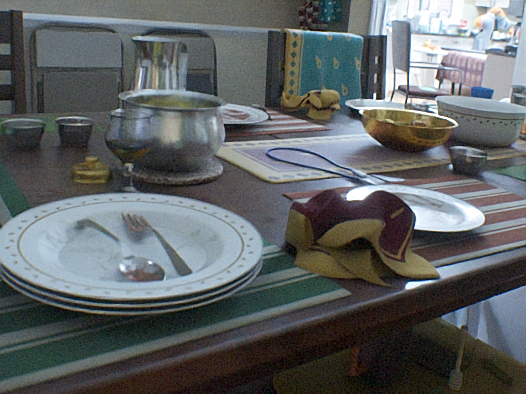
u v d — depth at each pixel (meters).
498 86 3.740
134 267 0.565
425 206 0.902
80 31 2.770
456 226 0.790
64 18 2.694
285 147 1.205
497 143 1.396
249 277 0.569
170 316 0.529
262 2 3.316
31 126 1.088
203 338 0.502
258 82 3.425
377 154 1.238
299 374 0.947
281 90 1.943
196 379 0.483
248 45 3.328
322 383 0.928
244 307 0.558
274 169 1.047
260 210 0.834
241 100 3.385
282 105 1.671
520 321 2.162
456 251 0.745
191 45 3.047
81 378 0.432
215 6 3.152
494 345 1.981
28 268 0.516
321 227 0.707
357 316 0.584
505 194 1.025
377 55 2.567
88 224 0.635
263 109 1.560
